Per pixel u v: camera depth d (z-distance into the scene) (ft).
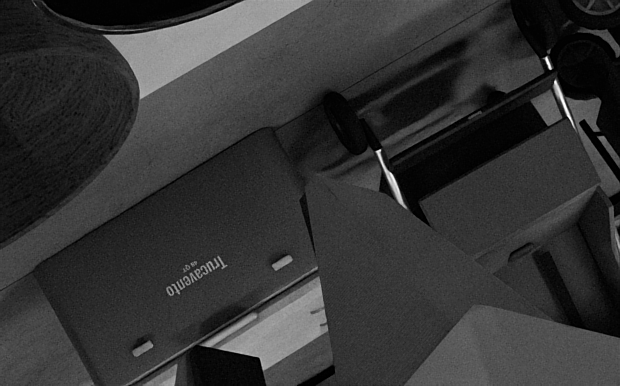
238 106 9.897
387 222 0.483
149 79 1.763
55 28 1.200
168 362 10.130
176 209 10.373
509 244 10.844
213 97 9.535
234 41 1.801
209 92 9.429
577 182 10.736
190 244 10.296
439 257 0.465
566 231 11.606
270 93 10.007
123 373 10.122
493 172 10.607
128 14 0.953
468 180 10.569
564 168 10.716
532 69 12.814
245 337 10.098
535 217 10.670
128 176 9.911
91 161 1.438
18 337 11.549
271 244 10.225
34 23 1.188
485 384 0.365
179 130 9.702
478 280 0.457
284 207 10.281
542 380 0.367
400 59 10.810
